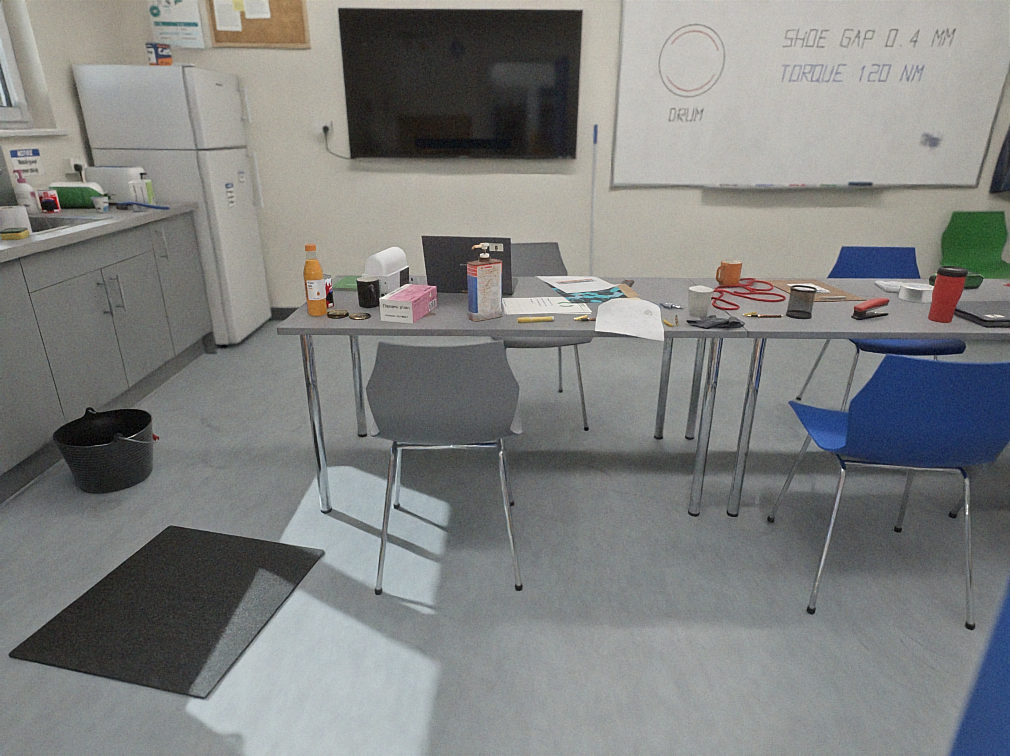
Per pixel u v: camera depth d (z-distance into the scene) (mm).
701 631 1812
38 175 3249
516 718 1545
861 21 3865
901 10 3843
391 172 4213
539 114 4005
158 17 3880
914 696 1617
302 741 1487
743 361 3864
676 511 2368
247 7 3853
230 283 3873
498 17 3809
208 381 3518
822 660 1720
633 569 2059
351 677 1655
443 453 2770
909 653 1746
